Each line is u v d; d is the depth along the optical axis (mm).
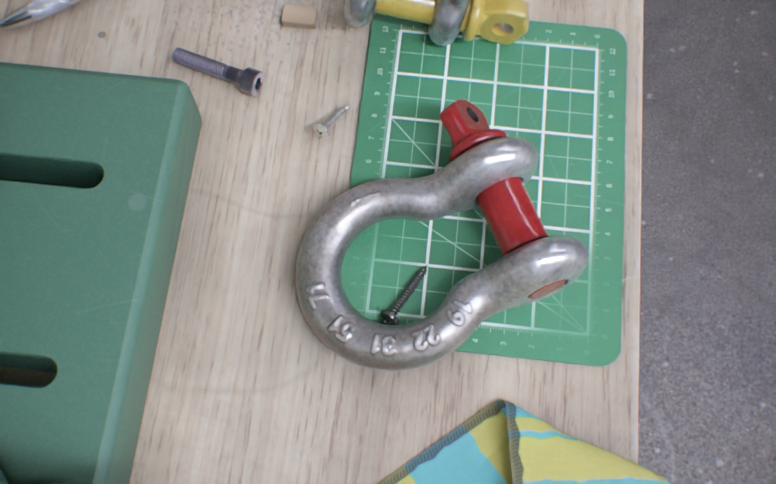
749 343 1335
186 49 464
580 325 412
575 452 378
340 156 444
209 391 403
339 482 390
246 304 417
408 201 404
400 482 389
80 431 362
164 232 402
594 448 381
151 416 399
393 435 397
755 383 1314
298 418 399
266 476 391
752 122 1462
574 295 417
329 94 456
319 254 401
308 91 456
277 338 412
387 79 456
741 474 1269
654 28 1523
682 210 1408
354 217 406
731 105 1473
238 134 448
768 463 1275
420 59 460
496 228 398
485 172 392
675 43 1513
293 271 423
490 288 385
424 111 449
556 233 427
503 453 393
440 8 432
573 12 473
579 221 429
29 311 379
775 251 1385
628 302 419
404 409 401
